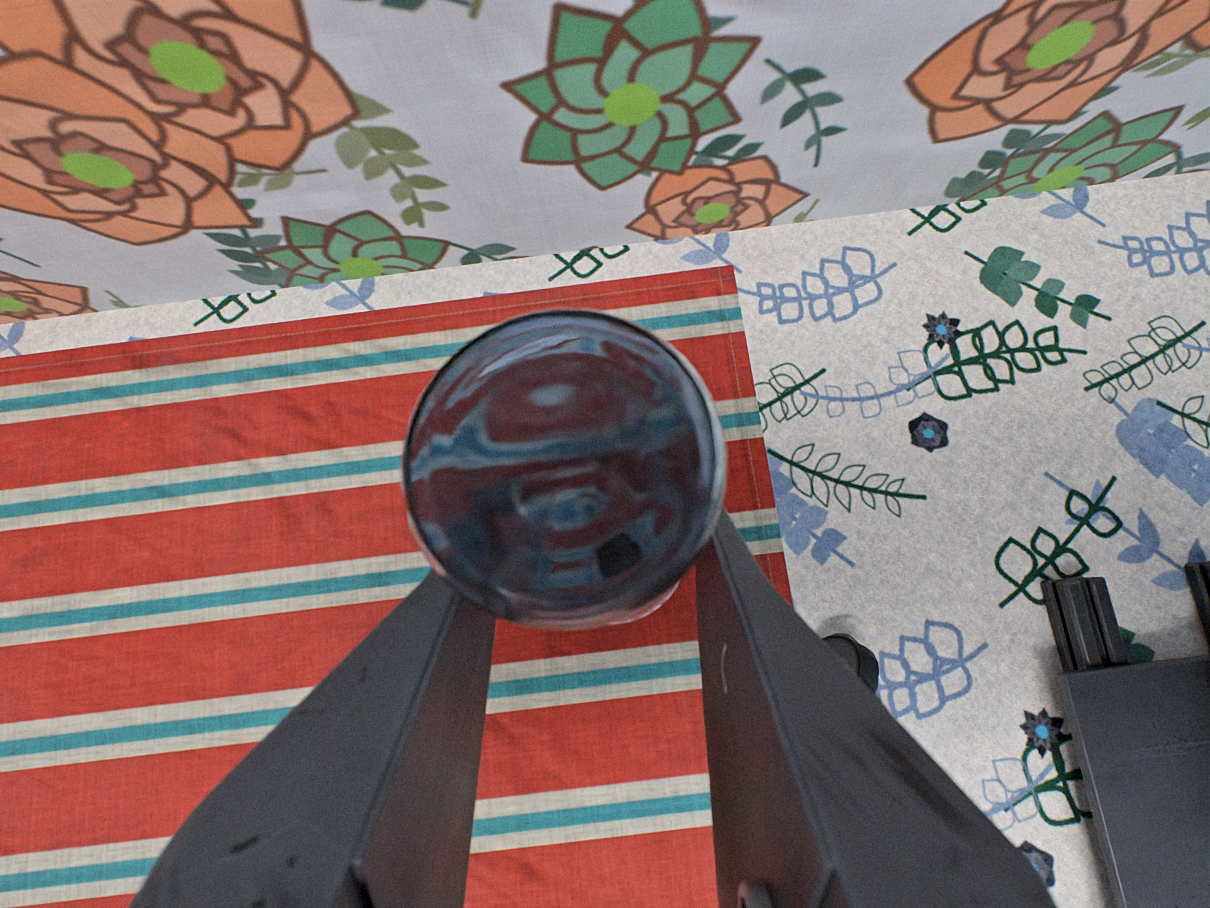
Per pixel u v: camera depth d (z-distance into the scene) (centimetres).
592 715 31.0
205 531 33.7
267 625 32.6
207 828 6.4
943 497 32.8
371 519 33.5
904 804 6.8
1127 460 32.8
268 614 32.7
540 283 36.2
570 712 31.1
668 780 30.3
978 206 36.3
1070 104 29.0
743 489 33.1
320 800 6.7
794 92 26.2
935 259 35.6
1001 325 34.7
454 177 28.9
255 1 19.6
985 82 27.0
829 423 33.8
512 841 29.9
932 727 30.4
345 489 34.0
